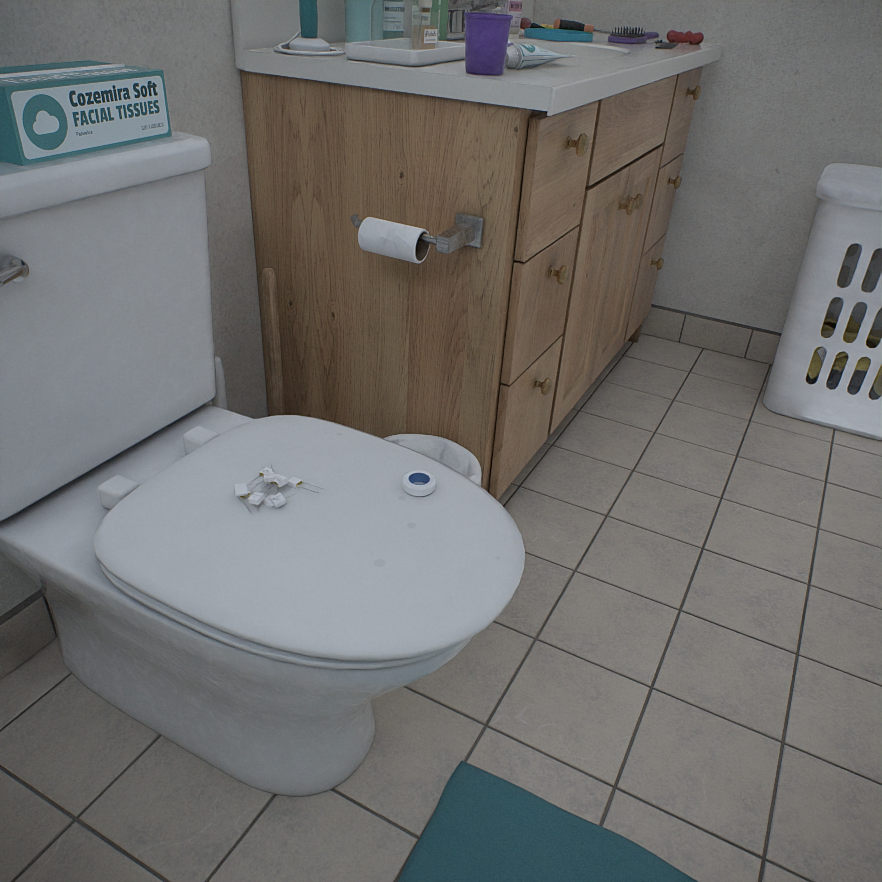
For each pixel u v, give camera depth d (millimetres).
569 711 1165
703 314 2318
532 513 1589
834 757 1120
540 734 1127
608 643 1289
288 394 1528
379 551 802
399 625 718
